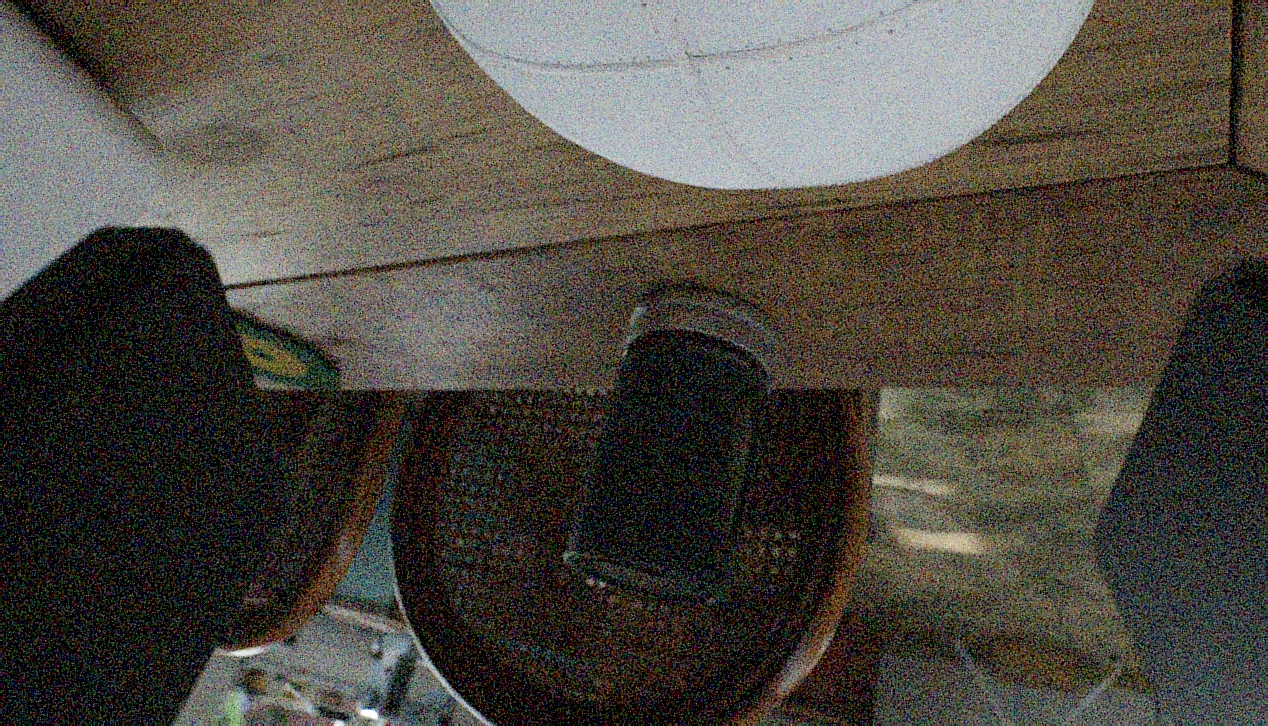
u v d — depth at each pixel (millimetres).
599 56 183
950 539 2950
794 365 362
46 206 259
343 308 433
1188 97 193
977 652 4466
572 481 738
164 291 60
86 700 53
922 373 340
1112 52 188
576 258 329
